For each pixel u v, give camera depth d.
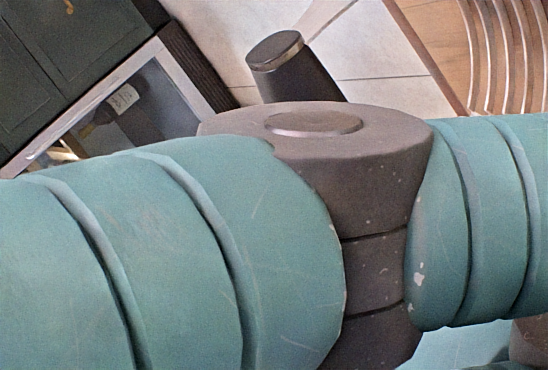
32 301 0.059
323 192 0.080
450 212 0.085
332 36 2.059
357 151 0.081
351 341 0.086
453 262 0.086
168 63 2.623
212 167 0.076
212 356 0.069
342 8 0.323
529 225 0.088
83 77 2.493
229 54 2.575
